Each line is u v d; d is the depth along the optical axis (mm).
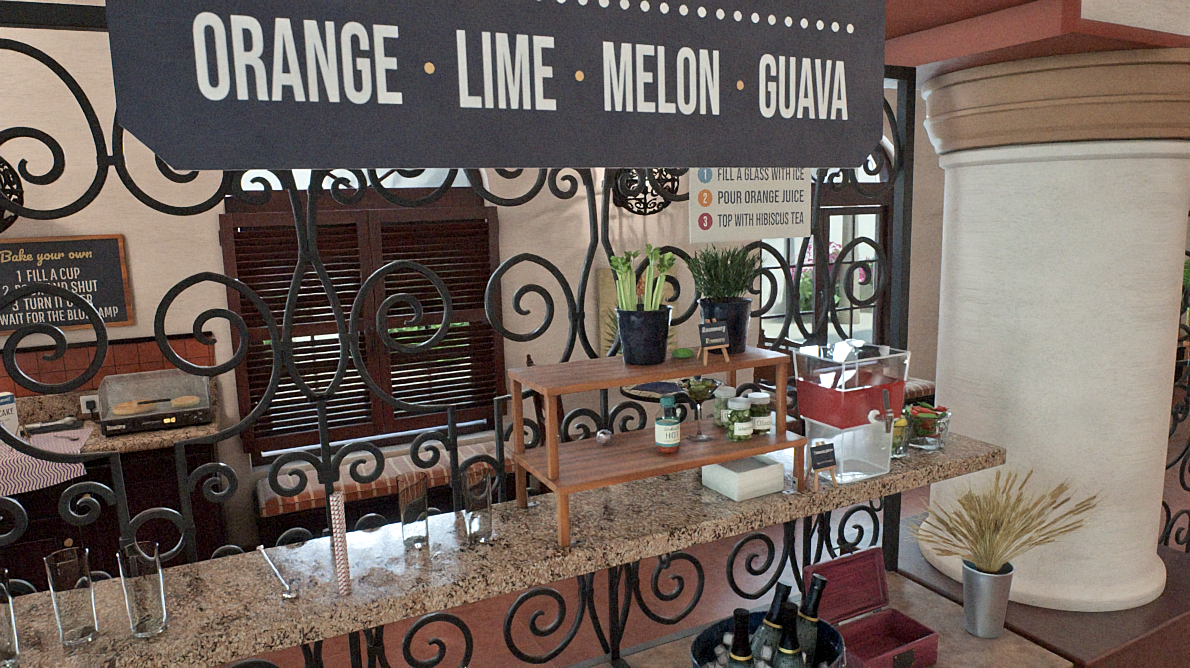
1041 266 2361
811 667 1811
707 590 3653
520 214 4491
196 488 3408
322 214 3968
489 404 4542
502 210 4439
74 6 1359
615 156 959
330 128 807
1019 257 2400
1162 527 4151
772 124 1059
